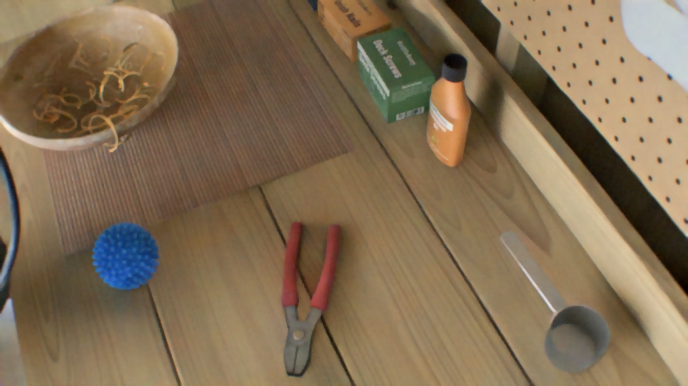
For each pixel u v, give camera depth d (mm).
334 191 762
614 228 641
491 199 750
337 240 710
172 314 675
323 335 659
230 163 785
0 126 839
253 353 649
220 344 655
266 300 683
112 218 743
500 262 702
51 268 709
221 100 846
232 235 731
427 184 765
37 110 807
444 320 665
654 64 515
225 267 707
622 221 644
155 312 679
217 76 872
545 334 652
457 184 764
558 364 622
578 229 705
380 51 809
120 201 756
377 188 763
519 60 767
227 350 651
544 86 829
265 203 756
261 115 828
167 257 716
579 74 618
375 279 695
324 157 787
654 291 608
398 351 647
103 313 676
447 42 841
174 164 786
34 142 726
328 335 660
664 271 609
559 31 623
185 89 860
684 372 599
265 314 674
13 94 798
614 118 591
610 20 547
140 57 857
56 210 751
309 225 736
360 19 869
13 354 834
